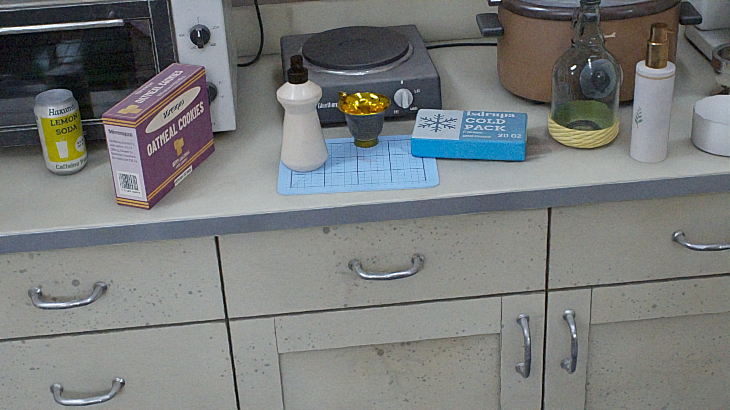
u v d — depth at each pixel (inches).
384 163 68.14
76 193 66.88
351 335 70.07
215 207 64.59
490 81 78.43
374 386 72.54
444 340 71.27
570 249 68.43
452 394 73.43
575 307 70.56
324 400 72.73
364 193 65.20
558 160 67.64
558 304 70.33
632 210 67.48
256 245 66.31
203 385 70.89
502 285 69.26
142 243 65.56
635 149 66.93
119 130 62.66
